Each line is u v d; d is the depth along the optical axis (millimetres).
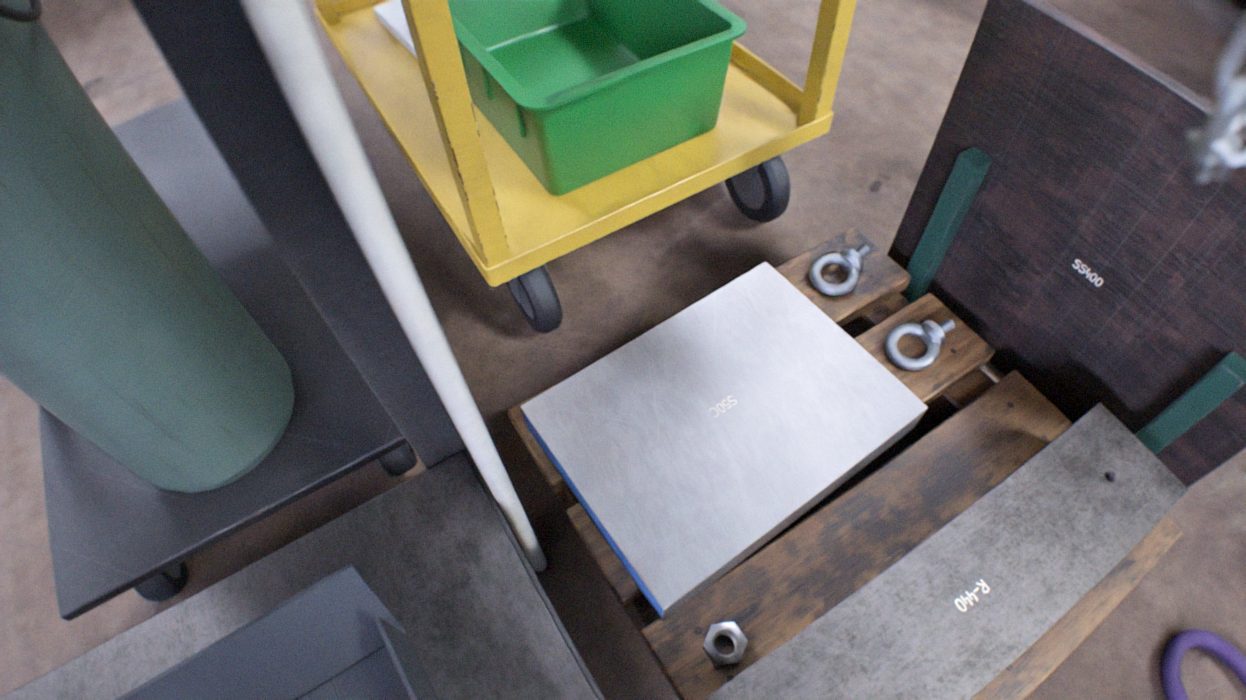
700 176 745
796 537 555
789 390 593
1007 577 452
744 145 806
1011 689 477
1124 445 506
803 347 619
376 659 439
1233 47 146
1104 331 599
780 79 852
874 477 584
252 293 737
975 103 612
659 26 835
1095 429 516
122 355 438
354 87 1187
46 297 375
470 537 492
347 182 241
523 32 949
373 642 440
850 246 746
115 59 1322
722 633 505
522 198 761
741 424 574
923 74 1165
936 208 685
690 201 982
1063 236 594
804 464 551
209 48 233
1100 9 1327
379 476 738
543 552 684
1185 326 521
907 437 749
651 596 500
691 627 516
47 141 342
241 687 400
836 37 705
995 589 447
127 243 415
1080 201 562
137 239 424
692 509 531
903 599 447
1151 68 460
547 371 814
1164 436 556
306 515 712
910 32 1251
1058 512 477
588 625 641
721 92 774
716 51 716
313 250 326
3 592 654
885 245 921
